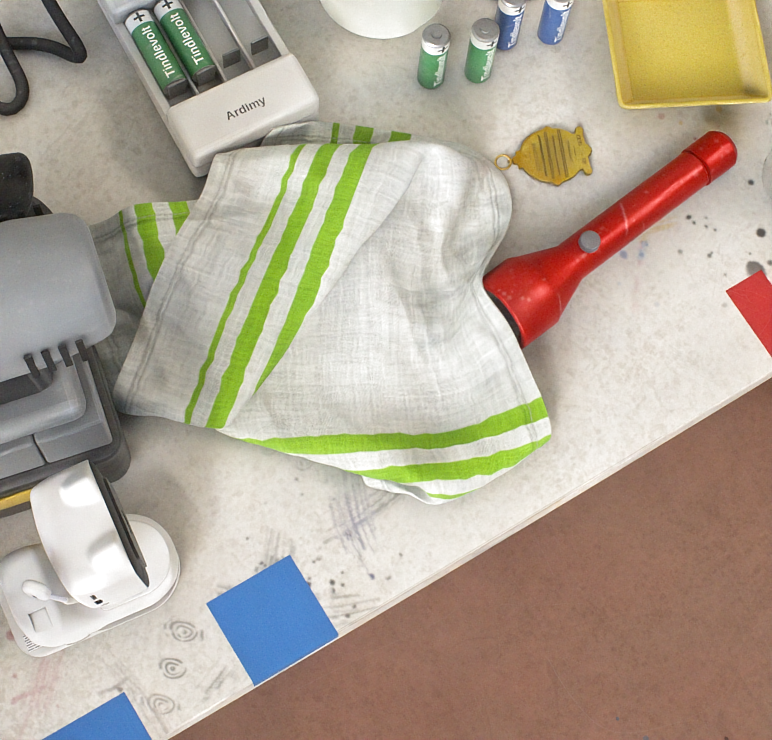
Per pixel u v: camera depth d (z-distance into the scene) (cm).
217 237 86.5
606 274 89.6
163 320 85.1
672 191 88.6
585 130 92.1
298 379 86.1
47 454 78.5
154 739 81.3
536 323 85.0
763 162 92.1
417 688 171.9
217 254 86.0
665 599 175.9
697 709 172.5
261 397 85.7
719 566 177.2
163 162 90.4
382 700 171.4
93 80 91.7
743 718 172.5
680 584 176.4
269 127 88.5
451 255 89.4
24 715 81.3
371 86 92.3
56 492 72.4
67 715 81.4
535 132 91.7
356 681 171.9
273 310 84.7
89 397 77.3
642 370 88.1
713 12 94.2
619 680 173.1
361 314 86.3
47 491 72.4
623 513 178.5
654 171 91.6
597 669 173.3
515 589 175.5
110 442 80.2
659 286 89.6
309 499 85.2
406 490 85.0
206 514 84.7
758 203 91.3
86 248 66.8
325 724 170.4
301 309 84.9
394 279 86.9
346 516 85.0
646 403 87.6
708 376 88.2
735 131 92.6
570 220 90.5
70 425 76.8
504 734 170.9
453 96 92.4
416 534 84.9
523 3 88.9
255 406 85.5
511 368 85.6
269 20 90.8
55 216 67.8
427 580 84.4
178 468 85.4
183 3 90.9
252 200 87.4
